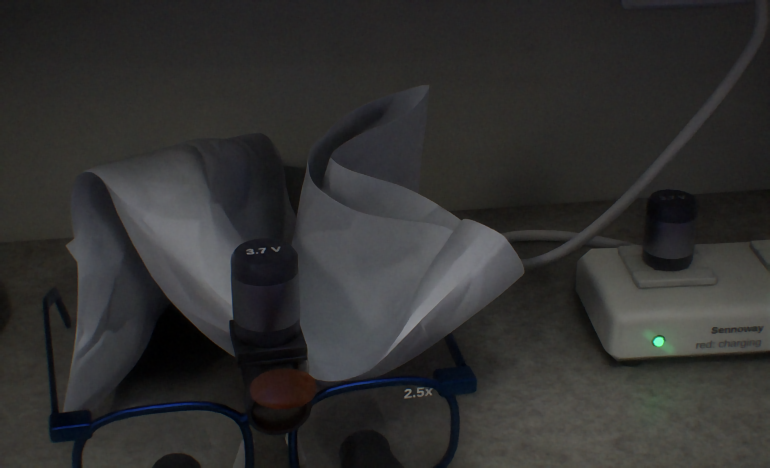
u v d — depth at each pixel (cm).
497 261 44.2
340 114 62.9
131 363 48.9
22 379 51.5
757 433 48.4
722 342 52.0
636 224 64.4
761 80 66.0
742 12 64.2
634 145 66.3
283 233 55.4
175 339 54.3
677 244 52.8
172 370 52.2
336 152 50.0
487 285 44.4
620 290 52.8
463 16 61.8
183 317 56.0
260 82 61.5
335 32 61.1
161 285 45.0
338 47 61.4
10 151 60.8
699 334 51.8
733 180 68.1
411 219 51.1
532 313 56.4
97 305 45.0
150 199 43.5
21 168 61.3
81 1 58.5
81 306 44.4
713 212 65.7
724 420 49.2
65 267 60.0
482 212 65.6
